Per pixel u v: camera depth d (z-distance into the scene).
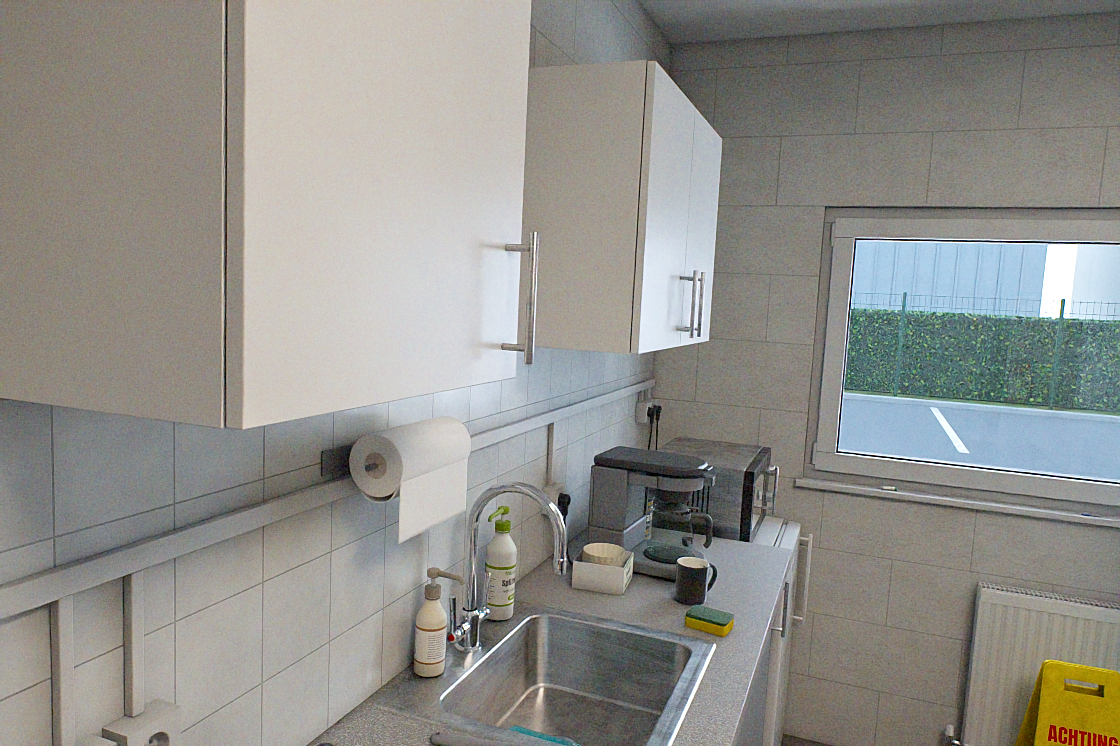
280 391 0.628
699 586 1.844
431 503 1.276
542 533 2.081
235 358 0.590
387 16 0.719
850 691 2.861
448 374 0.881
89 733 0.856
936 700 2.754
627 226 1.607
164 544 0.908
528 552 2.000
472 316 0.923
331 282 0.676
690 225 1.978
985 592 2.576
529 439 1.944
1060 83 2.472
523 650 1.708
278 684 1.141
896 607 2.779
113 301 0.631
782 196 2.811
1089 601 2.518
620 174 1.603
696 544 2.321
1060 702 2.289
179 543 0.929
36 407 0.770
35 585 0.767
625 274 1.616
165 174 0.599
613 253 1.622
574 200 1.645
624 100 1.588
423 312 0.820
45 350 0.665
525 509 1.958
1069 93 2.465
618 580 1.892
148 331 0.619
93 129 0.624
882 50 2.653
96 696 0.860
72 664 0.814
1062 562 2.575
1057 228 2.517
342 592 1.269
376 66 0.710
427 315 0.828
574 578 1.922
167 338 0.612
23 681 0.781
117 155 0.616
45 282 0.659
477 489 1.696
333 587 1.245
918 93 2.623
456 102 0.847
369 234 0.721
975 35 2.548
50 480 0.790
